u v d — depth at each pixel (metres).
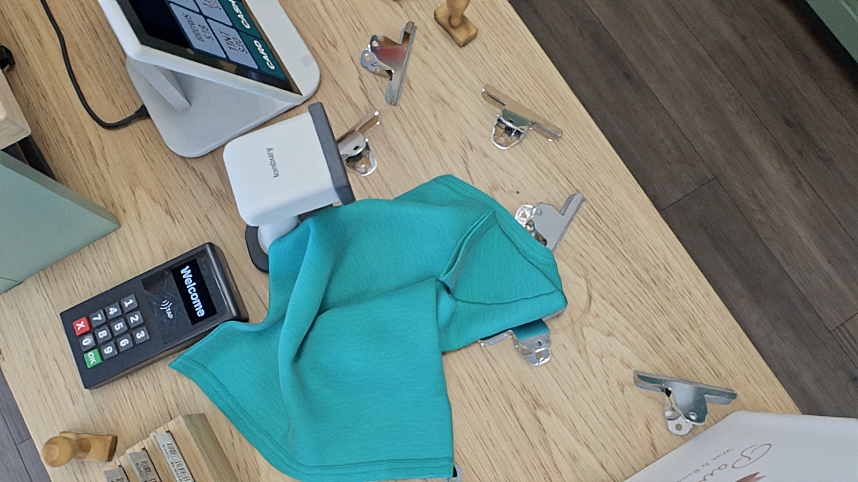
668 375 0.607
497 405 0.598
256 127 0.659
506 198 0.645
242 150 0.458
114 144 0.652
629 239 0.637
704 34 1.547
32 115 0.658
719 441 0.543
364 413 0.587
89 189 0.640
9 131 0.414
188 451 0.529
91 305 0.586
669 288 0.626
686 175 1.461
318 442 0.565
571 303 0.621
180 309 0.578
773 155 1.476
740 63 1.530
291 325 0.554
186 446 0.529
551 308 0.587
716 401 0.601
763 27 1.554
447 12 0.678
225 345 0.593
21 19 0.683
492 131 0.662
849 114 1.503
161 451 0.528
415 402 0.589
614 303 0.622
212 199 0.640
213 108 0.649
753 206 1.446
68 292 0.616
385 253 0.605
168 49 0.409
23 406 0.590
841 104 1.509
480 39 0.687
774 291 1.401
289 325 0.554
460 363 0.606
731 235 1.429
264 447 0.581
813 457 0.413
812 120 1.498
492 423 0.594
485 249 0.617
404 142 0.658
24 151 0.640
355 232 0.595
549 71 0.679
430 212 0.587
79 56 0.674
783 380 1.356
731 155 1.474
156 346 0.574
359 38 0.685
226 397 0.590
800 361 1.366
